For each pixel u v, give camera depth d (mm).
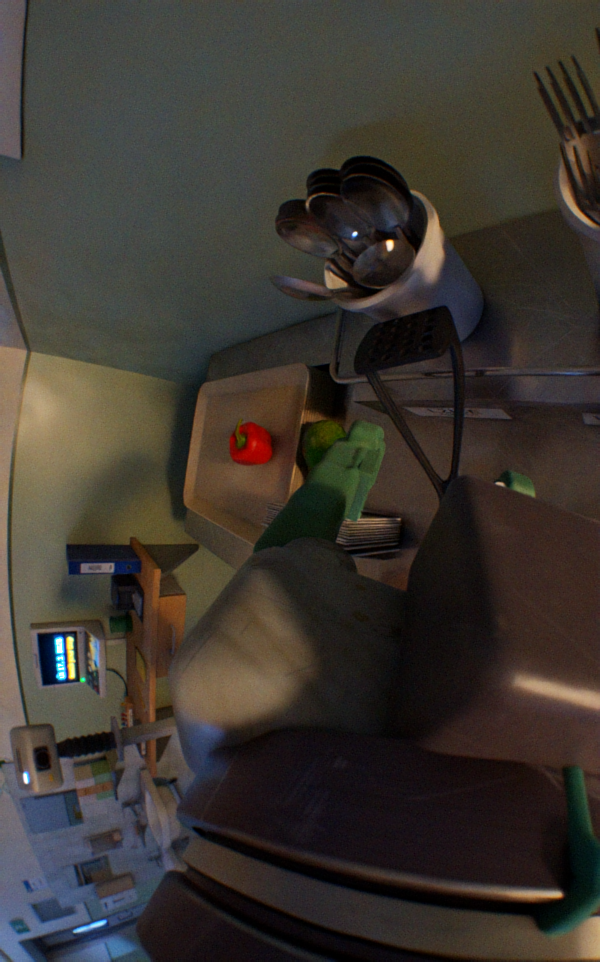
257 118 199
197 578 1759
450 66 126
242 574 52
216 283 526
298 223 228
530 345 246
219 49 135
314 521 89
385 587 53
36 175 247
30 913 1032
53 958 1189
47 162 231
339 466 123
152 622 1189
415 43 116
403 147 209
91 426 1326
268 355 735
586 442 275
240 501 700
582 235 122
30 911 1036
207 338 838
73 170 250
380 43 121
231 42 129
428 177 236
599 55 77
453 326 206
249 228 364
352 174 172
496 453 351
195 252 430
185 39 125
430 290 230
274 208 321
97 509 1388
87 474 1342
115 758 1437
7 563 1150
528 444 323
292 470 551
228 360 888
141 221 354
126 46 124
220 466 784
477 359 286
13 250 399
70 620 1343
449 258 221
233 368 860
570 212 121
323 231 232
